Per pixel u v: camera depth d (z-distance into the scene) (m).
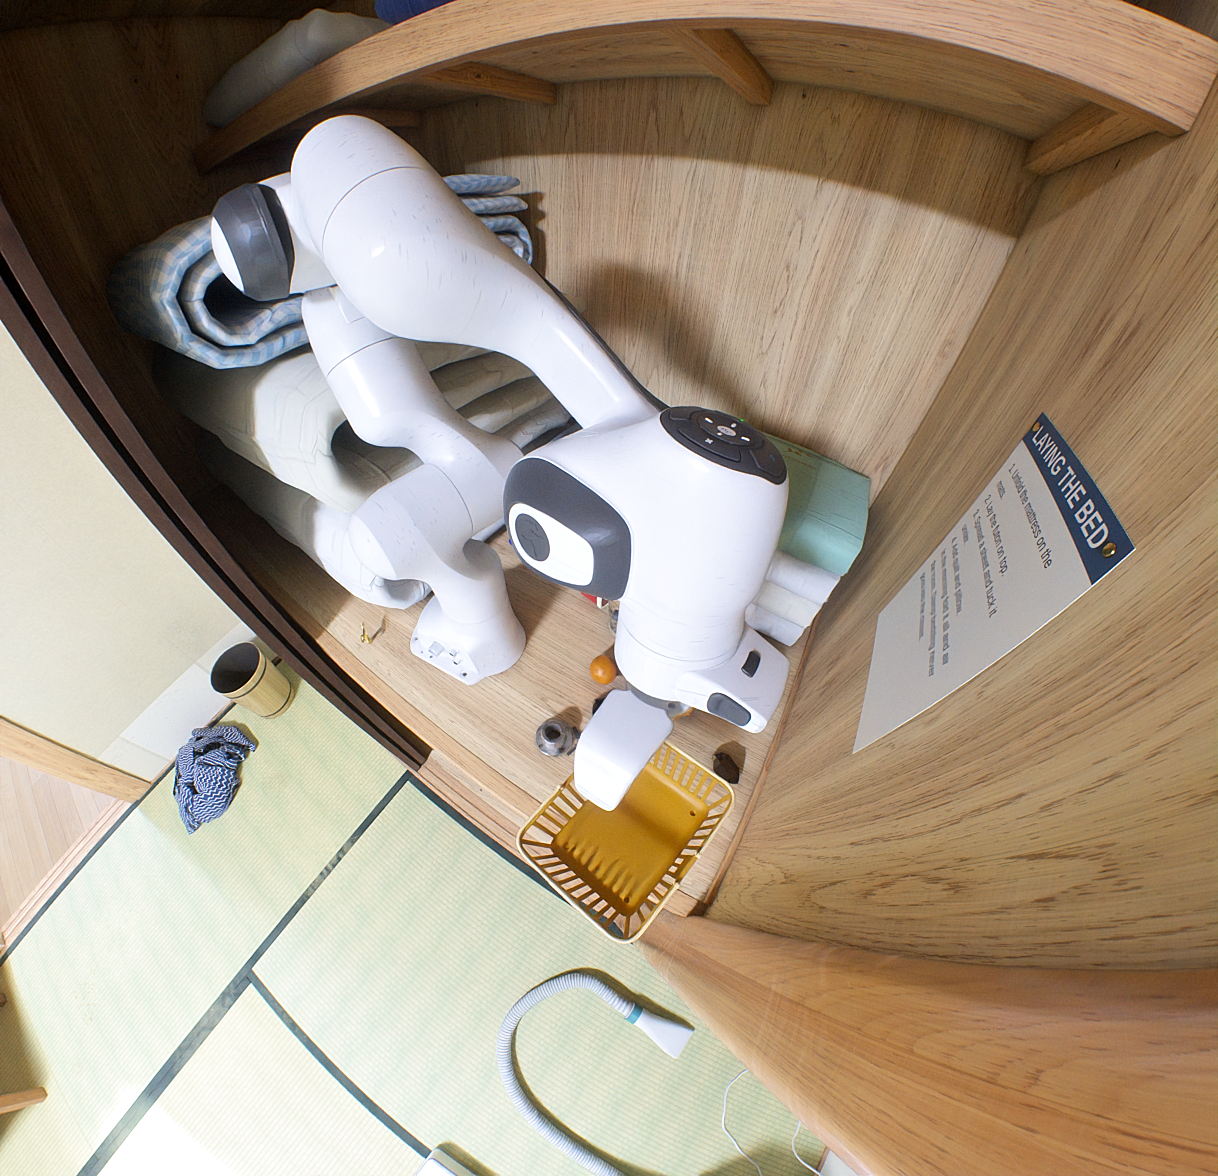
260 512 0.795
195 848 1.004
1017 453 0.267
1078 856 0.100
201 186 0.577
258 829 1.091
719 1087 0.764
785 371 0.709
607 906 0.336
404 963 0.925
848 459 0.755
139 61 0.306
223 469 0.810
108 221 0.459
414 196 0.185
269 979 0.820
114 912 0.799
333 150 0.169
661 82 0.439
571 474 0.220
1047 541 0.198
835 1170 0.558
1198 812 0.064
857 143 0.390
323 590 0.797
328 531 0.634
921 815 0.213
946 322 0.496
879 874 0.219
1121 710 0.110
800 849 0.352
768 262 0.586
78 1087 0.434
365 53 0.287
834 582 0.620
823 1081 0.121
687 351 0.786
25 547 0.584
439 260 0.207
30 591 0.620
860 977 0.150
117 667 0.902
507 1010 0.880
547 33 0.232
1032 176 0.297
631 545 0.217
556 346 0.288
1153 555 0.115
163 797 1.080
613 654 0.752
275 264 0.236
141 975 0.713
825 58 0.271
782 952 0.230
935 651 0.296
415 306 0.227
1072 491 0.185
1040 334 0.267
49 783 0.981
